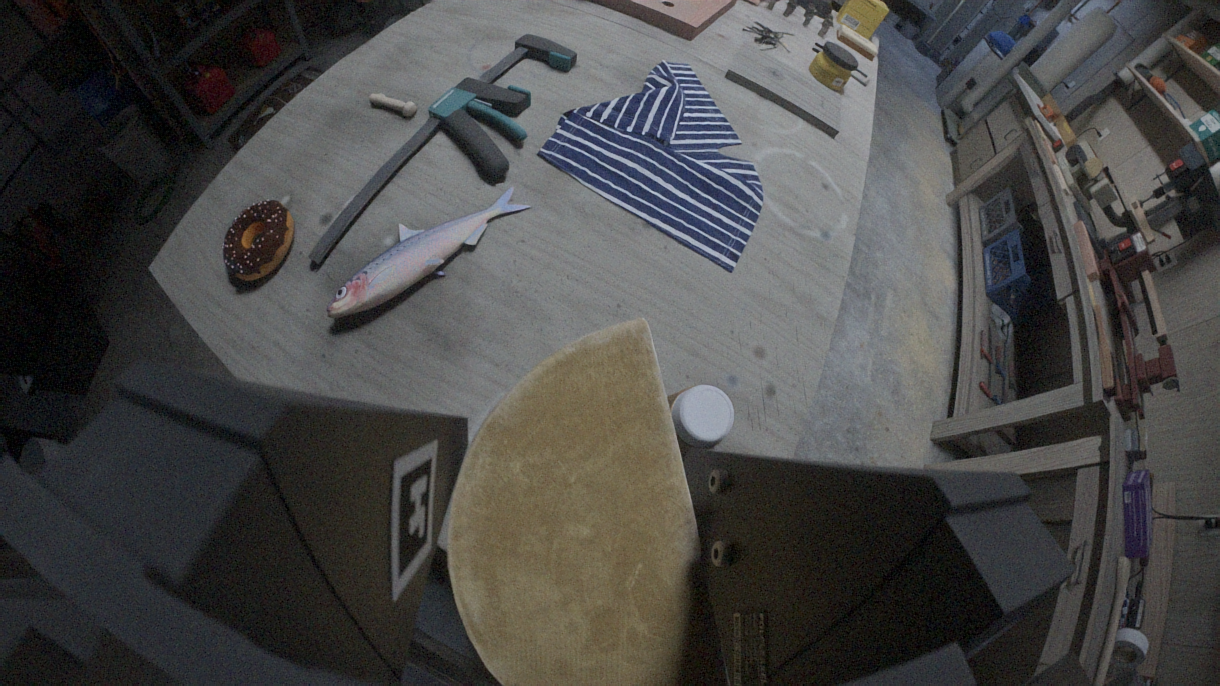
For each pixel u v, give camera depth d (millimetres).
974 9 2478
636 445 105
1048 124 1230
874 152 1940
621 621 93
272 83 1322
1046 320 1454
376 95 431
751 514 80
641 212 461
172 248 323
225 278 337
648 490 103
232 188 366
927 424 1468
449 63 487
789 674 52
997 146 1663
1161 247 732
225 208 357
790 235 502
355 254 382
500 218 427
